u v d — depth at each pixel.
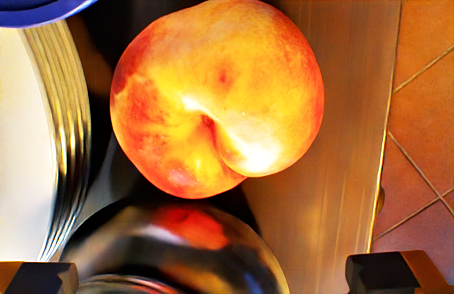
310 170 0.328
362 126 0.312
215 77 0.241
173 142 0.256
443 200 1.334
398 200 1.362
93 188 0.372
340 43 0.300
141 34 0.268
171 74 0.248
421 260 0.110
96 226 0.303
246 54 0.240
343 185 0.326
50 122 0.291
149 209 0.299
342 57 0.302
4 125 0.308
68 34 0.313
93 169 0.367
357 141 0.315
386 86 0.301
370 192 0.323
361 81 0.304
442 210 1.341
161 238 0.287
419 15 1.207
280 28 0.250
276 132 0.250
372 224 0.330
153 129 0.254
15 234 0.328
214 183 0.267
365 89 0.305
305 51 0.255
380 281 0.103
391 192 1.360
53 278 0.107
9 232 0.330
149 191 0.361
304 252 0.347
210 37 0.244
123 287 0.267
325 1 0.294
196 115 0.260
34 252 0.325
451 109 1.257
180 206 0.301
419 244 1.385
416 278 0.104
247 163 0.258
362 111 0.309
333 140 0.319
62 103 0.307
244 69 0.239
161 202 0.303
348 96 0.308
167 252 0.285
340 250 0.341
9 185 0.320
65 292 0.111
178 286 0.284
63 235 0.350
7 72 0.292
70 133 0.312
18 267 0.111
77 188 0.335
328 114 0.315
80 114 0.318
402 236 1.390
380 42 0.294
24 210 0.320
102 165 0.364
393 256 0.112
